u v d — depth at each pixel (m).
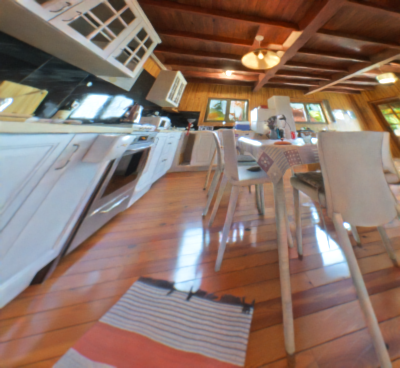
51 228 0.637
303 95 4.739
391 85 4.020
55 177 0.628
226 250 0.808
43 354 0.430
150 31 1.592
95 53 0.979
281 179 0.748
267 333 0.474
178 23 1.903
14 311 0.533
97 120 1.442
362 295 0.453
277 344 0.449
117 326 0.488
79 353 0.428
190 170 2.471
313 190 0.747
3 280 0.506
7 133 0.492
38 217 0.581
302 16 1.792
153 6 1.487
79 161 0.724
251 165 1.395
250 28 1.997
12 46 0.804
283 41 2.284
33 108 0.901
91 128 0.739
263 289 0.607
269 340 0.458
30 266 0.581
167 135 1.969
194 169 2.492
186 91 3.903
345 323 0.498
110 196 0.985
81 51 0.952
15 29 0.749
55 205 0.639
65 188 0.673
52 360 0.418
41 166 0.565
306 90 4.475
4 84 0.783
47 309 0.539
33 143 0.529
